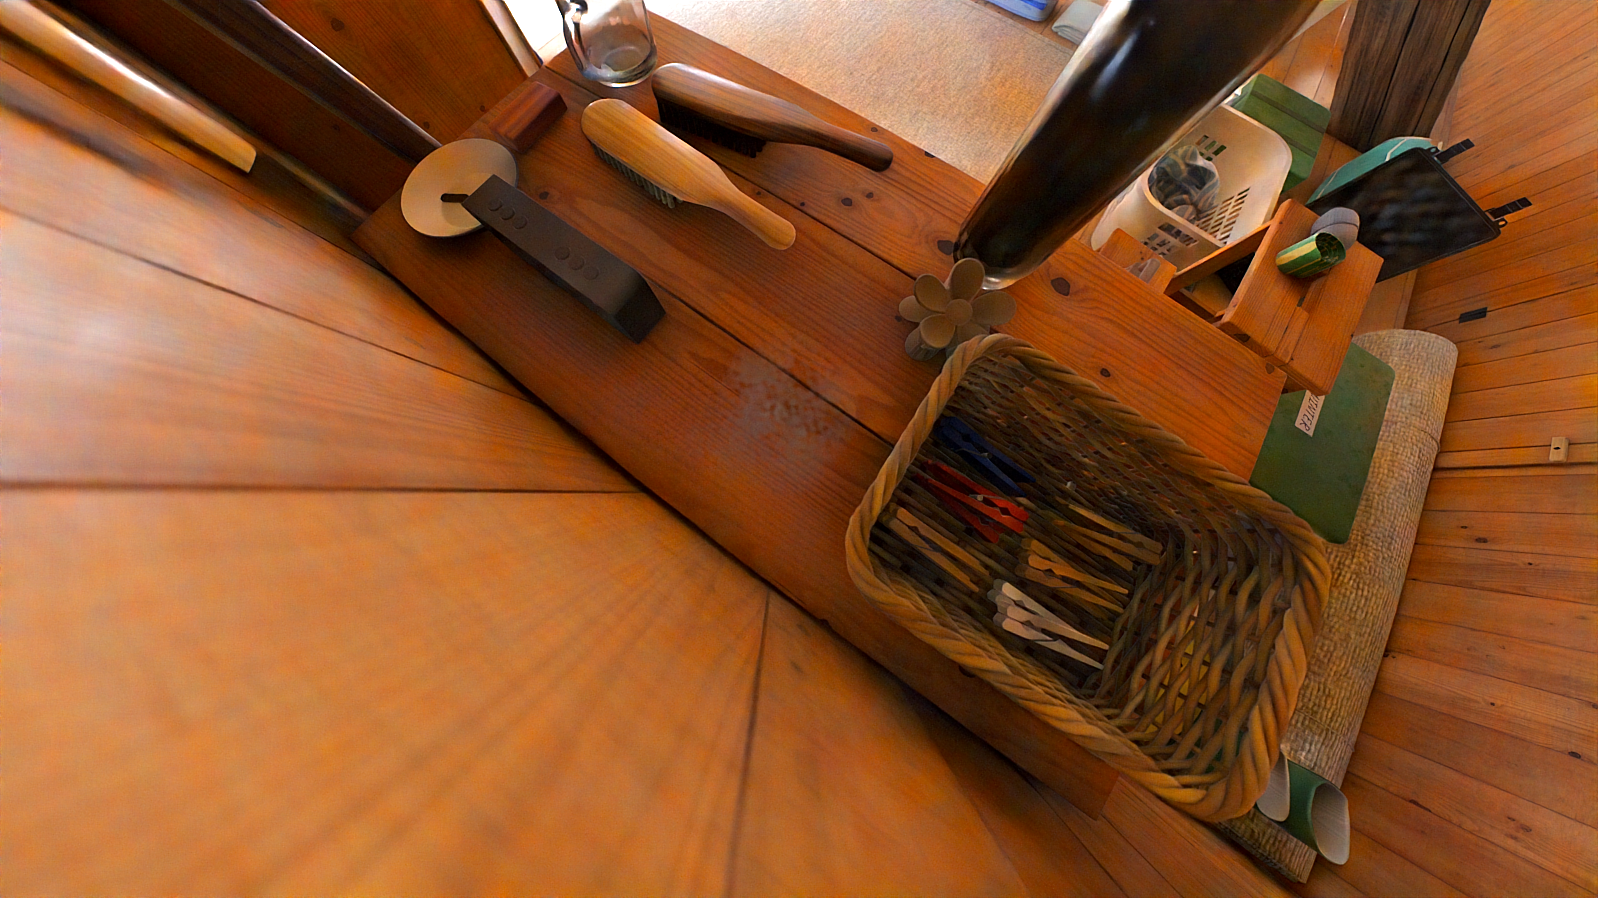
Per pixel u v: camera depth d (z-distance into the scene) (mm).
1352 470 777
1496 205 1106
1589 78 1050
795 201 316
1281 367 615
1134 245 942
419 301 310
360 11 537
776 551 253
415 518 84
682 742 79
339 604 55
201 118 153
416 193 297
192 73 450
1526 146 1113
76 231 84
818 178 321
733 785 77
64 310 64
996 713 230
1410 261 963
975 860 105
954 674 235
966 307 253
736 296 295
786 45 1427
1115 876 164
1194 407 276
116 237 93
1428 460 851
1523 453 784
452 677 58
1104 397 186
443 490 103
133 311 76
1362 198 996
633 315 250
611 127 293
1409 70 1135
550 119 331
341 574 60
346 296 187
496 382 250
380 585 63
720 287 297
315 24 510
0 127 98
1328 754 706
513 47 741
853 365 283
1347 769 759
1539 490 742
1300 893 709
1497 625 696
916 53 1421
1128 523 251
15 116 109
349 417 100
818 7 1482
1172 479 200
